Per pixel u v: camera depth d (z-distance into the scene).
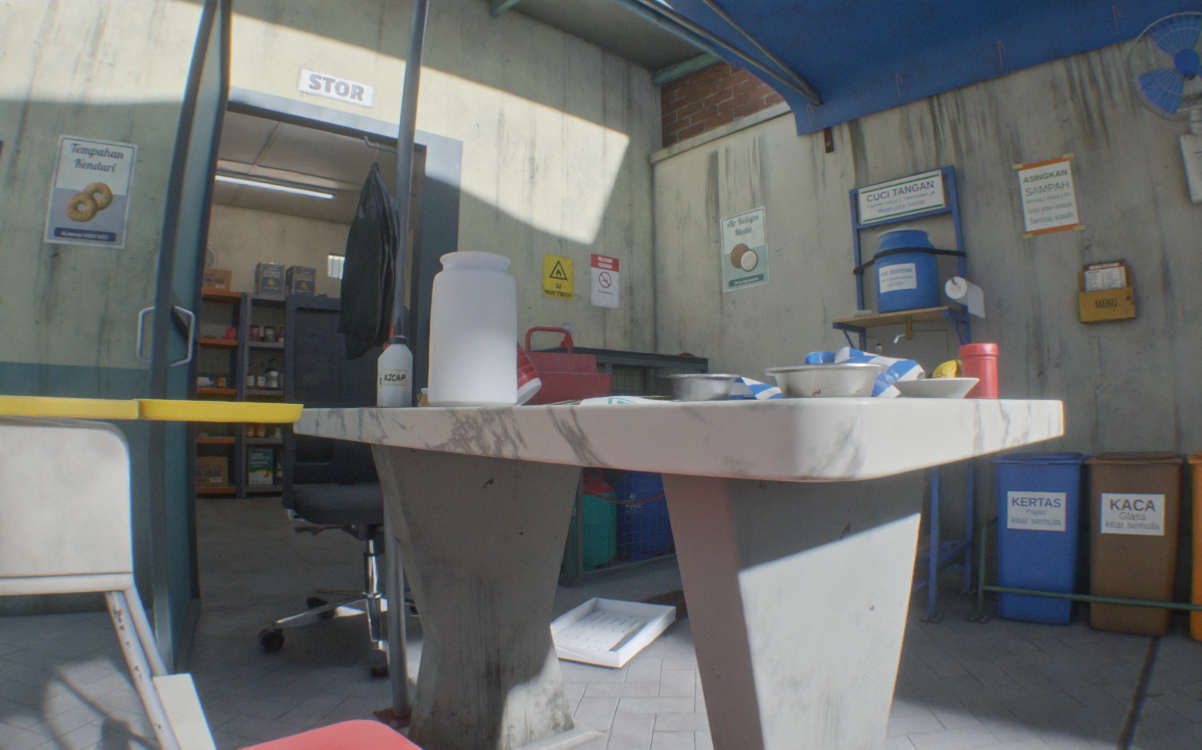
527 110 3.284
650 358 3.095
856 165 2.827
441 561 1.170
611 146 3.668
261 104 2.366
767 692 0.574
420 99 2.871
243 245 5.506
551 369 1.457
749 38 2.575
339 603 1.881
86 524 0.599
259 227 5.613
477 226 3.046
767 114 3.191
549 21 3.367
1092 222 2.032
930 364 2.527
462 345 0.779
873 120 2.759
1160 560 1.559
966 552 2.293
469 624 1.195
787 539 0.605
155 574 1.215
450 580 1.178
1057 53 2.083
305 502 1.785
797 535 0.617
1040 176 2.183
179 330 1.740
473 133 3.058
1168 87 1.587
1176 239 1.797
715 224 3.473
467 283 0.788
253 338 5.164
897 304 2.370
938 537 2.034
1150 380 1.859
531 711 1.267
